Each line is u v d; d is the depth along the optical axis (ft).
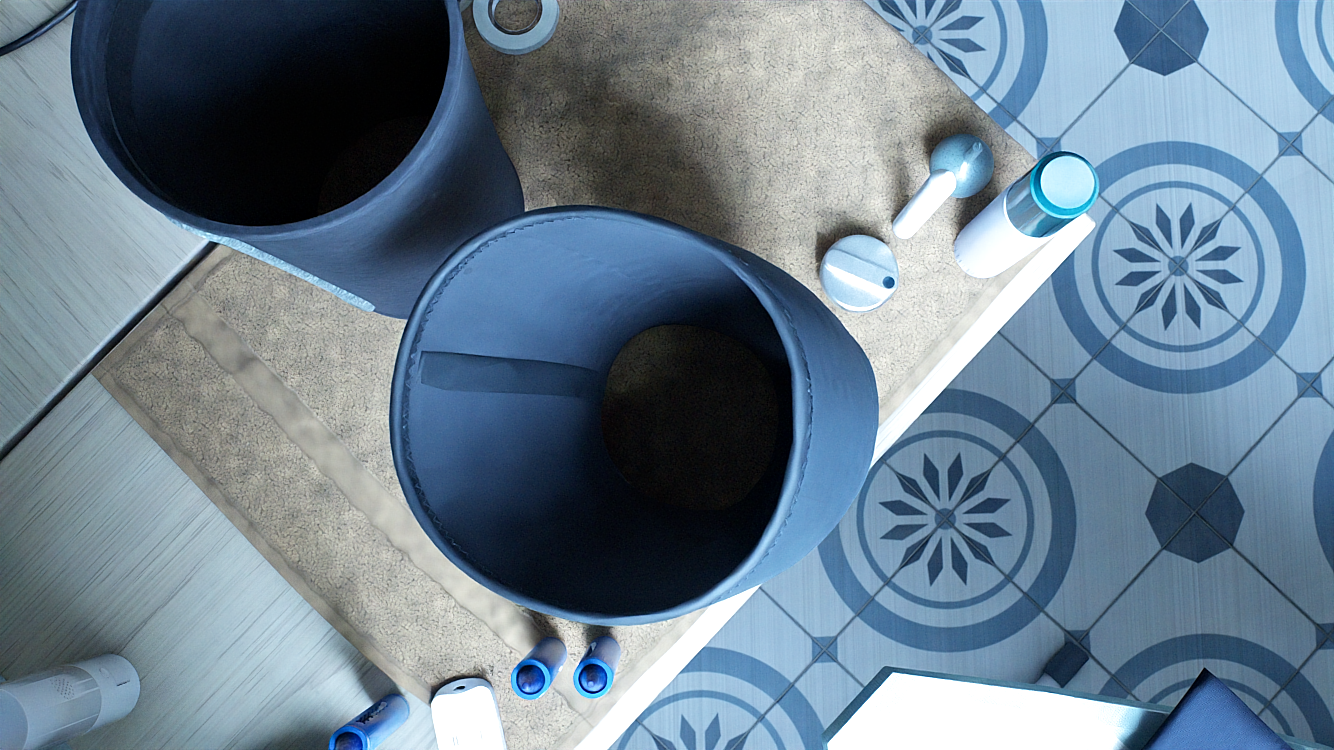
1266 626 4.591
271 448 2.210
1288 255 4.736
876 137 2.266
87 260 2.258
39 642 2.188
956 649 4.588
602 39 2.281
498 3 2.293
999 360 4.701
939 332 2.230
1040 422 4.675
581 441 1.768
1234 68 4.815
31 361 2.239
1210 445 4.662
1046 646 4.587
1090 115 4.799
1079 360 4.699
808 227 2.249
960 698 1.687
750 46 2.259
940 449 4.667
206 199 1.652
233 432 2.213
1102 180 4.771
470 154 1.640
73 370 2.238
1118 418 4.675
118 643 2.187
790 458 1.303
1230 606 4.599
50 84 2.293
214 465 2.207
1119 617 4.597
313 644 2.187
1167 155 4.780
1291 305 4.716
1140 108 4.801
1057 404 4.682
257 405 2.218
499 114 2.261
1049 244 2.258
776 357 2.028
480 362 1.542
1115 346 4.704
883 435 2.223
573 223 1.411
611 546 1.623
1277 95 4.803
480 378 1.549
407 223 1.579
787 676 4.582
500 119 2.261
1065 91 4.810
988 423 4.676
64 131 2.284
